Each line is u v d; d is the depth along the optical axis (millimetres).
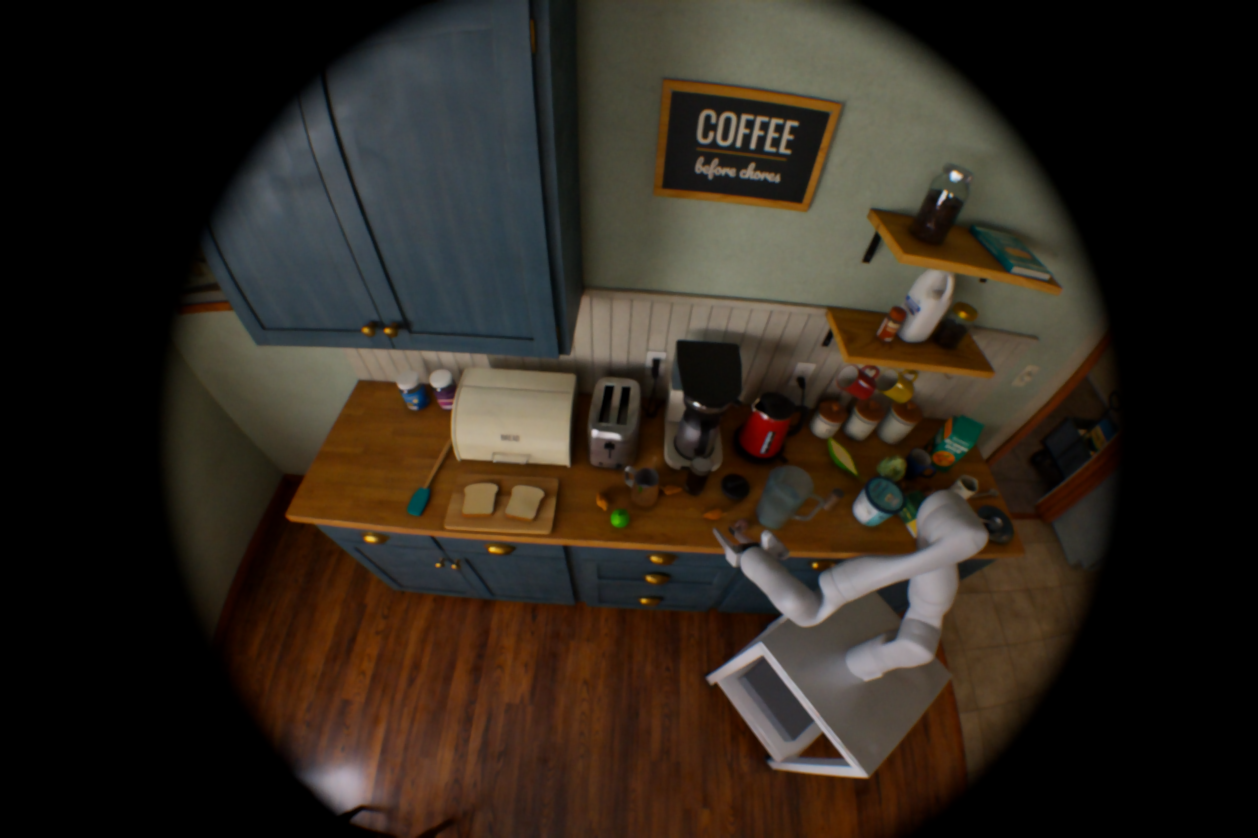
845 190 1004
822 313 1282
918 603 801
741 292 1261
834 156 941
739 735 1715
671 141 923
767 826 1499
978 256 936
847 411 1657
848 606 1247
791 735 1460
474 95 618
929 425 1648
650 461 1454
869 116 861
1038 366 1413
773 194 1009
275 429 1894
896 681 1114
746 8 714
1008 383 1501
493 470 1391
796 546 1296
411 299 942
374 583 1996
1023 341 1309
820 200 1030
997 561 2271
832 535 1325
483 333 1020
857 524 1355
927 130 866
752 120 878
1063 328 1270
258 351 1484
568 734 1681
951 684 1852
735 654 1924
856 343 1179
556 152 716
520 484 1331
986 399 1579
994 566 2251
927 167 935
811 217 1067
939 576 751
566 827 1469
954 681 1862
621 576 1596
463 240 827
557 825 1470
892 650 942
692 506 1358
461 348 1050
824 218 1067
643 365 1497
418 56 563
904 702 1079
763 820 1514
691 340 1321
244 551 1929
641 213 1082
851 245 1121
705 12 727
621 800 1543
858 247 1124
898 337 1215
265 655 1718
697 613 2031
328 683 1694
